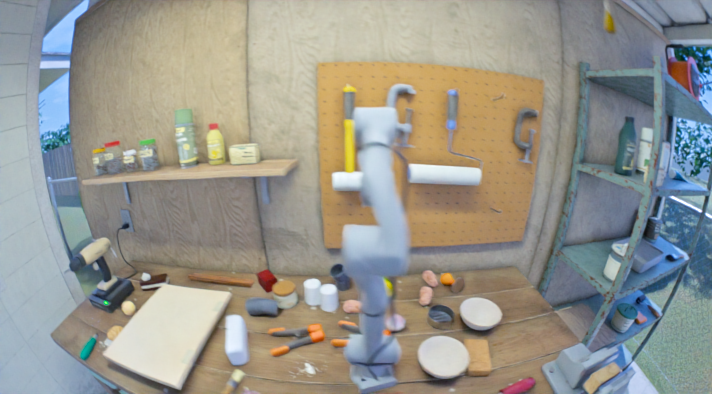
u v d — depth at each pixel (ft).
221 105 2.505
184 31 2.186
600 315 2.067
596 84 2.428
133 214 2.897
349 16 2.255
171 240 3.032
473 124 2.553
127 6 1.927
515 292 2.692
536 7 2.155
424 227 2.923
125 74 2.266
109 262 3.187
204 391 1.461
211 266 3.163
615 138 2.662
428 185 2.762
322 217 2.949
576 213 3.026
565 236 3.006
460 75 2.387
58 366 1.426
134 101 2.400
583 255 2.843
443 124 2.552
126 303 2.032
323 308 2.556
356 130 1.334
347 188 2.518
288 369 1.821
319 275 3.209
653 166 1.477
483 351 1.848
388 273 0.972
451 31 2.308
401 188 2.767
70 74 2.090
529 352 1.828
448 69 2.368
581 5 2.067
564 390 1.302
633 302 3.057
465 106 2.491
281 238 3.029
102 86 2.268
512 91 2.431
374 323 1.301
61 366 1.494
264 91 2.481
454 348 1.899
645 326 2.393
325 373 1.810
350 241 0.961
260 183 2.803
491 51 2.369
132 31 2.079
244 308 2.507
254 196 2.851
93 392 1.963
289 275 3.174
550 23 2.210
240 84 2.443
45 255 1.862
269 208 2.902
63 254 2.274
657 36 1.985
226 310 2.441
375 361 1.615
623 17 2.012
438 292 2.834
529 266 3.277
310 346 2.087
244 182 2.795
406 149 2.633
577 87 2.459
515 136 2.542
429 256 3.150
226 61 2.350
